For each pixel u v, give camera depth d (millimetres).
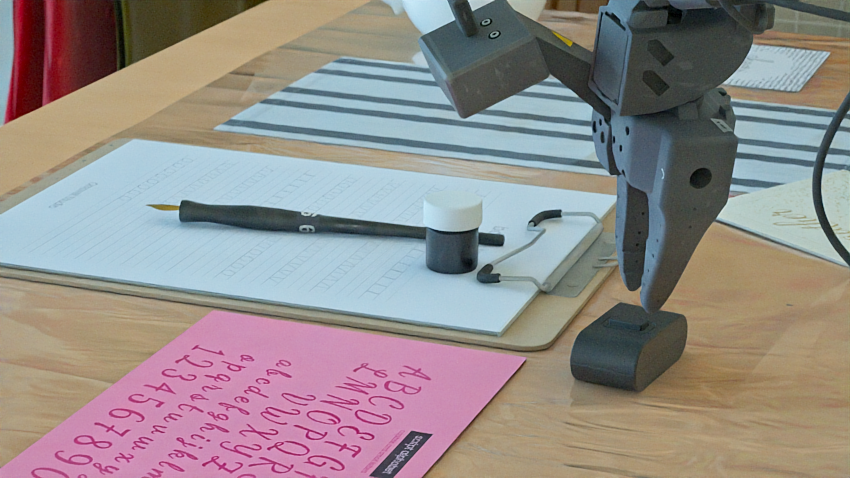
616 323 962
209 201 1183
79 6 2297
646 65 878
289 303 1033
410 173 1240
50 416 912
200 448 880
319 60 1519
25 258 1087
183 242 1115
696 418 922
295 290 1049
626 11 873
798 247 1137
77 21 2292
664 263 922
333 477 855
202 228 1138
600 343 947
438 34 908
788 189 1230
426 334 1006
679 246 915
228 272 1072
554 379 961
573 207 1184
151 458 870
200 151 1276
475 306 1032
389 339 1000
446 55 892
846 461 882
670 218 899
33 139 1315
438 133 1339
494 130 1348
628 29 870
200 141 1317
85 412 913
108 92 1425
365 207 1177
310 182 1220
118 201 1180
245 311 1036
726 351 997
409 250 1109
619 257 965
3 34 2906
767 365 981
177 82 1454
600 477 863
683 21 881
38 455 871
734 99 1431
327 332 1008
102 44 2352
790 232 1157
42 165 1263
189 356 976
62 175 1233
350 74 1478
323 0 1709
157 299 1050
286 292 1046
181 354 978
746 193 1234
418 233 1121
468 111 890
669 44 877
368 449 882
